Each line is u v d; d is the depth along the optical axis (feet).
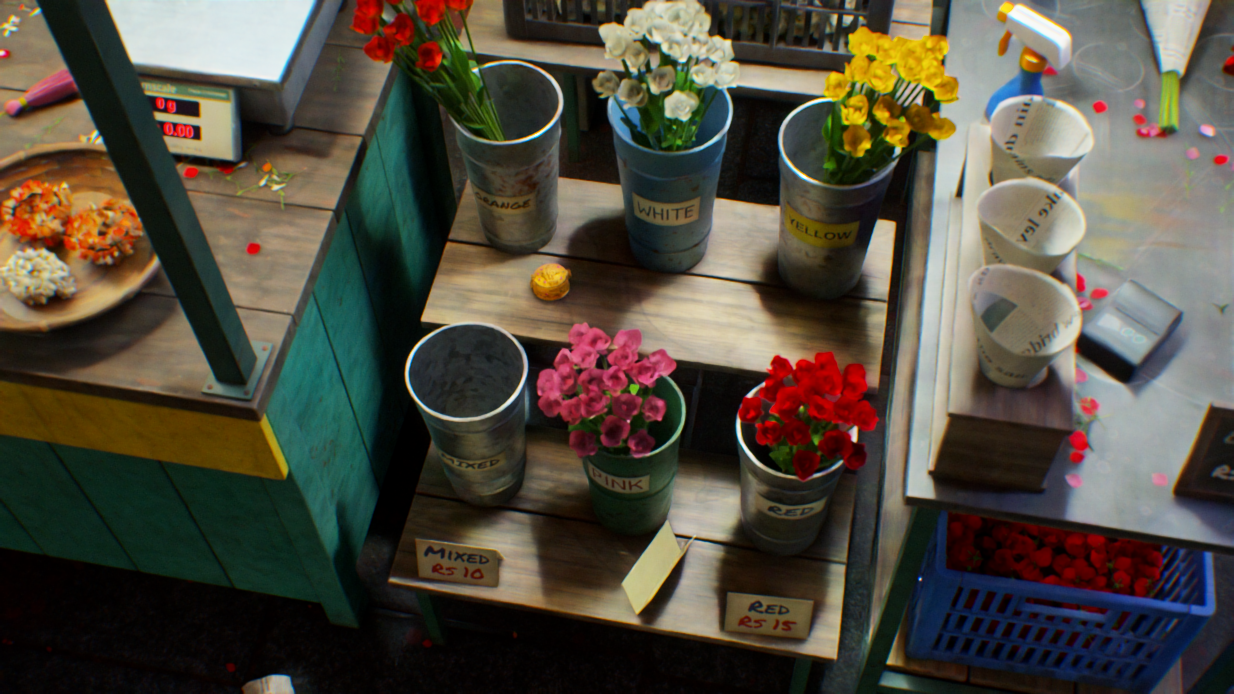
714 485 7.044
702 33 5.379
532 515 6.974
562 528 6.930
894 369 7.867
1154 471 5.172
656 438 6.816
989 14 6.535
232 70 6.040
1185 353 5.459
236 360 5.473
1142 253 5.736
